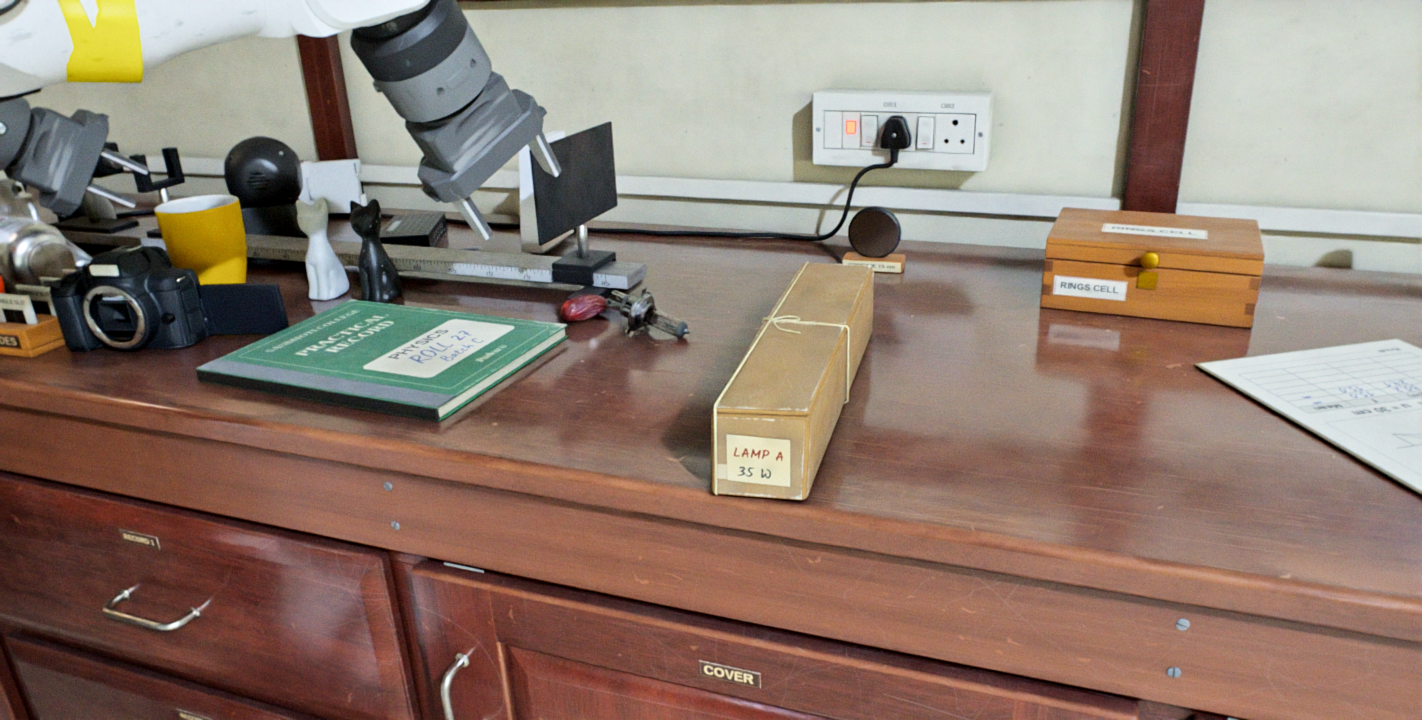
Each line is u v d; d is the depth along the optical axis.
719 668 0.769
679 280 1.167
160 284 0.985
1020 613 0.674
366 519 0.867
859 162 1.262
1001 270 1.162
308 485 0.876
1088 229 1.034
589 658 0.816
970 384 0.865
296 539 0.902
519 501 0.795
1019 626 0.679
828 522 0.678
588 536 0.784
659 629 0.776
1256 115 1.134
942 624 0.700
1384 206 1.123
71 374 0.958
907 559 0.690
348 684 0.943
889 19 1.235
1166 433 0.766
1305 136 1.124
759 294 1.109
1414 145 1.091
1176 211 1.188
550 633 0.820
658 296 1.115
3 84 0.577
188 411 0.874
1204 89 1.142
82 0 0.574
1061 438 0.765
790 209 1.376
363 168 1.583
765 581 0.740
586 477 0.741
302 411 0.859
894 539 0.665
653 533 0.760
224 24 0.642
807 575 0.724
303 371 0.909
